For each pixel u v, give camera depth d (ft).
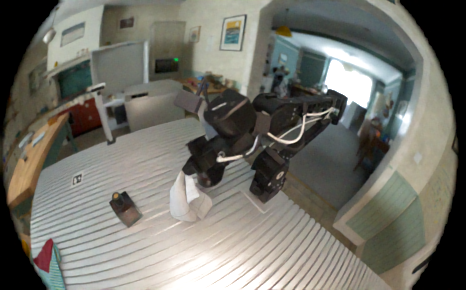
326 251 1.114
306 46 16.750
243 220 1.449
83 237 0.789
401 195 1.831
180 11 7.142
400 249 0.887
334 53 13.491
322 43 11.582
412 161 1.482
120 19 4.846
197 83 5.496
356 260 0.911
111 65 5.427
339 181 6.251
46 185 0.922
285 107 0.781
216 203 1.594
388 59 3.972
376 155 7.391
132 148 2.141
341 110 1.369
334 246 1.148
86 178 1.428
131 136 2.415
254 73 5.359
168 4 6.291
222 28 5.138
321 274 0.893
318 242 1.256
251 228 1.377
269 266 1.037
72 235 0.715
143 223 1.218
